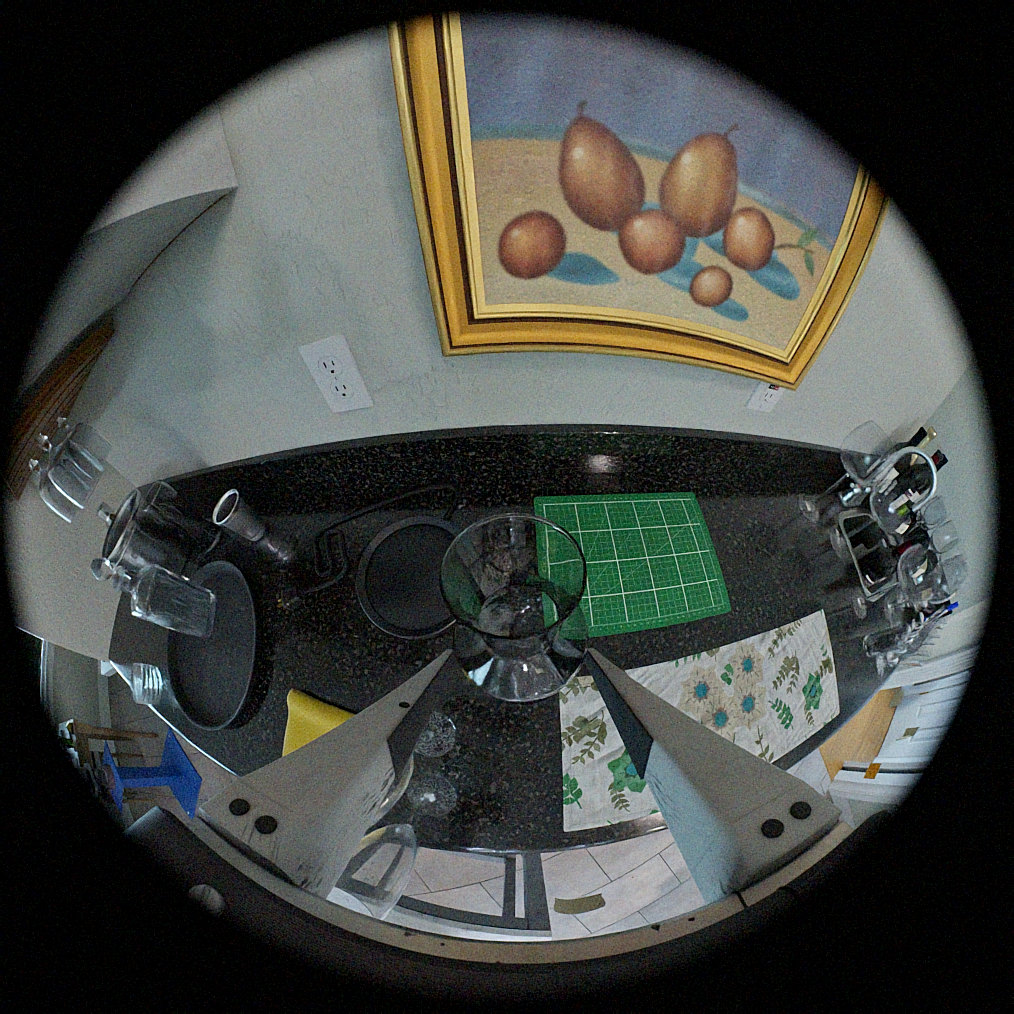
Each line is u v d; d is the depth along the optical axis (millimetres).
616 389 336
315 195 115
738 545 375
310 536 425
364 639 336
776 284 147
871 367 178
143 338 146
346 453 402
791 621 291
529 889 192
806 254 100
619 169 103
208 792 517
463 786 233
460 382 330
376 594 355
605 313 226
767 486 434
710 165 74
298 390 310
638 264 178
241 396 295
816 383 255
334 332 250
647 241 156
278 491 482
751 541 376
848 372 211
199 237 93
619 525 408
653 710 64
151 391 223
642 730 57
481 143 93
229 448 383
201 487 446
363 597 349
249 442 379
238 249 130
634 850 544
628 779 221
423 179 110
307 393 317
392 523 406
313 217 134
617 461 434
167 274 103
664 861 468
